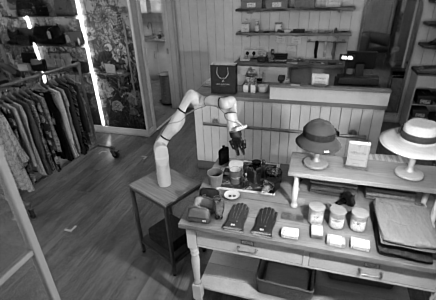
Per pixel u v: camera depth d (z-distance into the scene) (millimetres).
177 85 5494
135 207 2438
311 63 4523
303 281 2037
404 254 1486
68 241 2801
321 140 1649
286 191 2023
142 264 2543
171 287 2342
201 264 2524
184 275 2434
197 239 1845
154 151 2178
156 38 7109
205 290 2309
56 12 3994
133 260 2583
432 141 1509
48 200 3353
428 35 4248
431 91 4518
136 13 4041
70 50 4395
